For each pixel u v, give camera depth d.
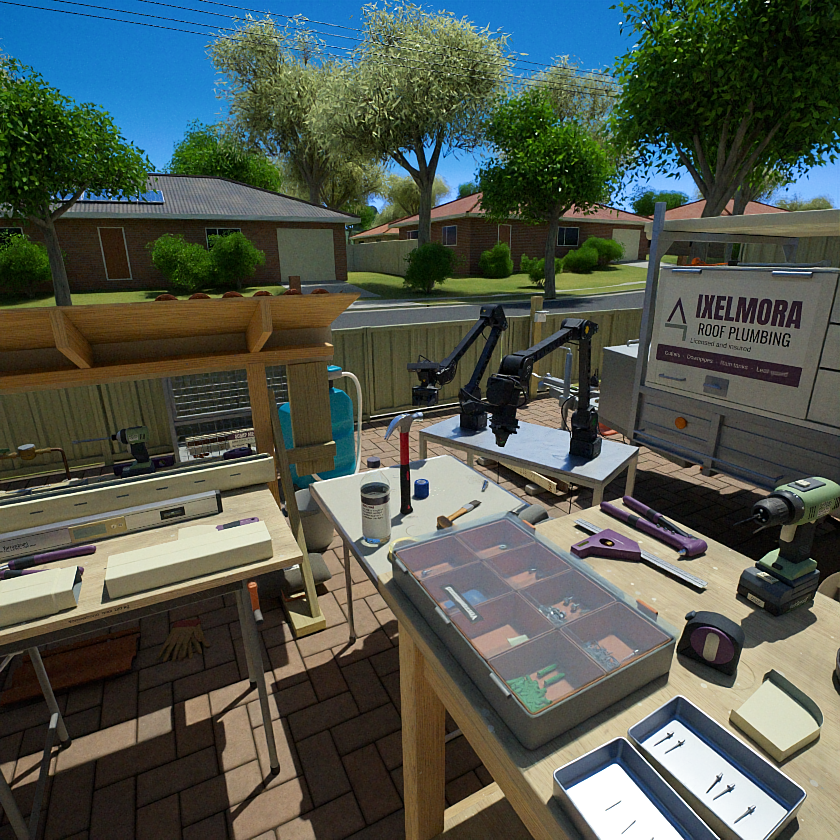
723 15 7.869
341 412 3.238
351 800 1.380
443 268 20.854
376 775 1.450
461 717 0.806
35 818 1.183
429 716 0.971
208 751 1.522
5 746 1.522
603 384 3.171
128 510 1.255
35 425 3.433
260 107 33.010
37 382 1.749
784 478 2.010
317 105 19.414
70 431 3.540
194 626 2.031
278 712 1.660
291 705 1.687
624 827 0.515
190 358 1.974
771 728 0.625
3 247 17.657
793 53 8.070
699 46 7.725
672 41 8.413
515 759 0.596
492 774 0.737
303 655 1.908
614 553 1.001
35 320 1.492
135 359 1.967
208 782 1.426
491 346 2.235
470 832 1.103
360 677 1.804
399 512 1.567
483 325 2.169
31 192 10.648
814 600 0.866
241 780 1.433
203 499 1.333
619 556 1.000
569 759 0.595
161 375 2.043
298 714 1.653
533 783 0.568
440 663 0.748
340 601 2.215
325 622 2.040
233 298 1.662
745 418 2.090
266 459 1.499
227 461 1.553
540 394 5.639
